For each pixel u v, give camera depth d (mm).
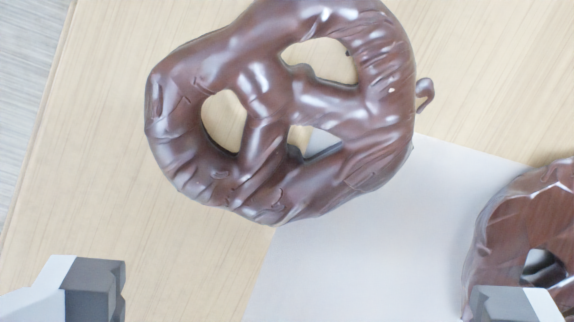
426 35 297
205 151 299
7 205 1361
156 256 337
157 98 288
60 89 302
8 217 360
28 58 1245
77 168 317
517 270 318
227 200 305
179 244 334
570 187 304
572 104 312
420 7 293
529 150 321
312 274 344
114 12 289
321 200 303
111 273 169
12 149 1314
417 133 316
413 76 286
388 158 294
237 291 346
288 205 305
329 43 297
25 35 1229
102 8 288
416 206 331
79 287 162
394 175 306
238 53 281
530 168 325
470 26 297
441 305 354
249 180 301
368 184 301
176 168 297
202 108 307
